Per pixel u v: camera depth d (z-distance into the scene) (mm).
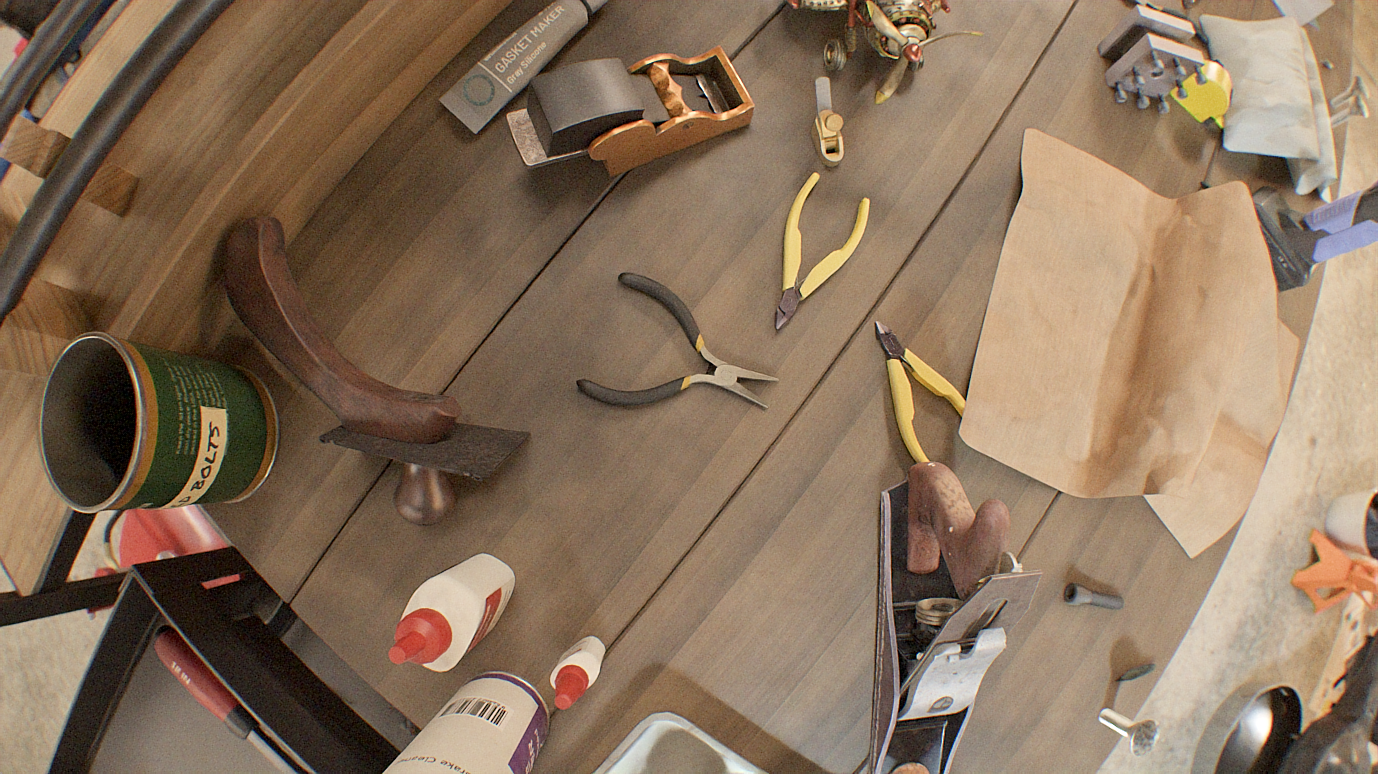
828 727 365
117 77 307
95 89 431
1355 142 1412
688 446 389
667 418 392
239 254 333
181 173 416
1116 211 405
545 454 388
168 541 859
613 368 396
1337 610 1191
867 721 365
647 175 413
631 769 360
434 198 411
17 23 988
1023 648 371
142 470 258
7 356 298
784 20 431
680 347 398
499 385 394
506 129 418
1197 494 368
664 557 380
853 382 395
